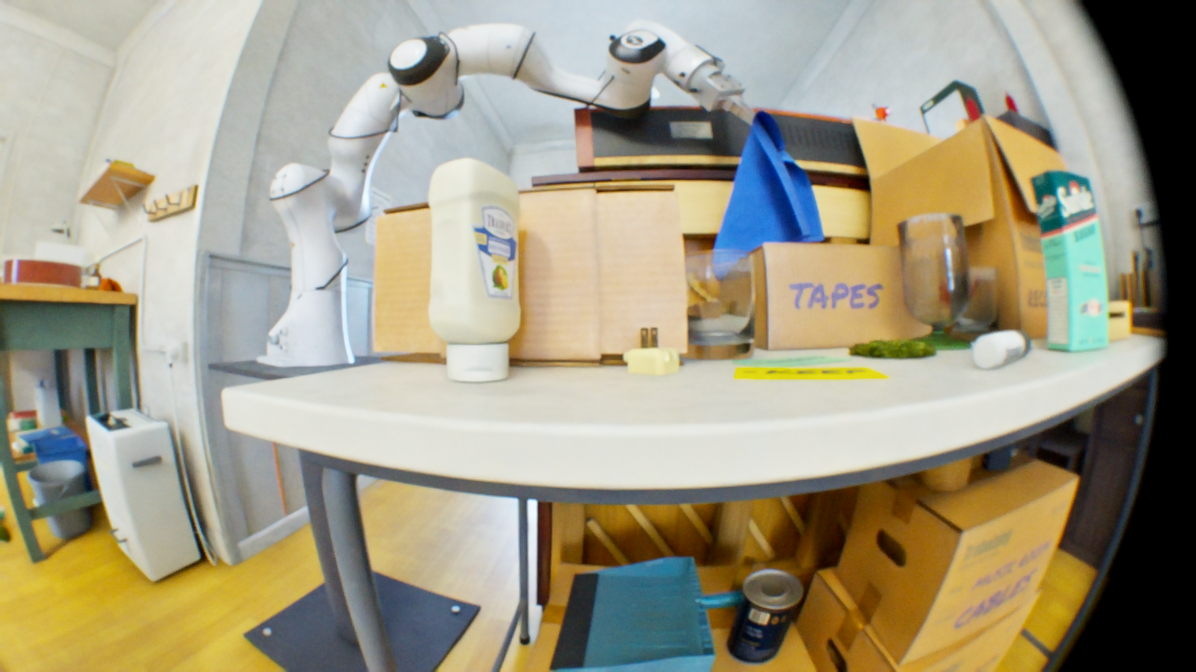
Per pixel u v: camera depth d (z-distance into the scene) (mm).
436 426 142
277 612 639
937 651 148
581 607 485
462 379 234
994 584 131
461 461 139
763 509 691
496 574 962
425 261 338
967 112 672
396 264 344
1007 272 219
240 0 885
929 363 178
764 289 391
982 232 260
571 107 3398
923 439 94
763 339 397
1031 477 161
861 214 598
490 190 232
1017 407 74
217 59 872
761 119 496
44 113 902
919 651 162
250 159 965
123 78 1271
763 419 117
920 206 377
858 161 579
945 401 92
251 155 966
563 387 212
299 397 169
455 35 575
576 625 442
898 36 1067
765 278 387
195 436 819
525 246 317
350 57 1401
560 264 310
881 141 521
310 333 616
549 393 195
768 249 385
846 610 347
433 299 230
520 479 134
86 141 1341
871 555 335
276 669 461
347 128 609
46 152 1021
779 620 293
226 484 848
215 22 921
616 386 210
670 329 287
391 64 542
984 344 122
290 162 1161
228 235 916
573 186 311
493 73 622
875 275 339
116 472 556
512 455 134
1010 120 418
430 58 539
